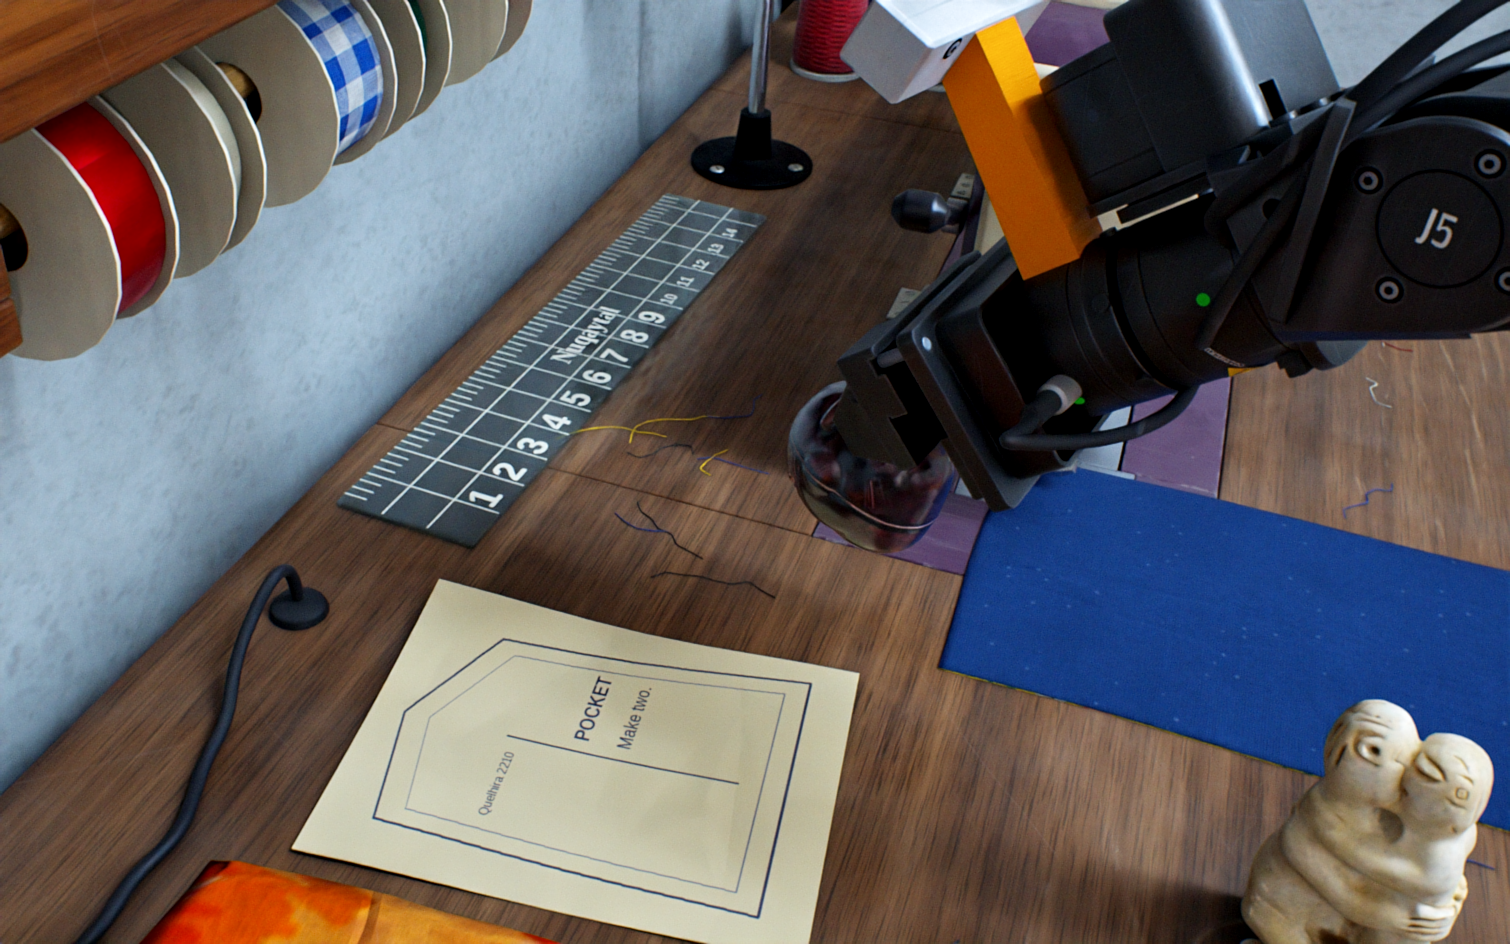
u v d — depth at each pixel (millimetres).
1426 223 383
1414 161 380
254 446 726
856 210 1039
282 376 735
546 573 698
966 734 626
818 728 620
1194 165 442
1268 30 439
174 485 671
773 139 1124
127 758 593
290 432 755
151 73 448
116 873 548
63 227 416
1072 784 606
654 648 658
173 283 635
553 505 741
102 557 634
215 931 461
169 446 660
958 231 688
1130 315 473
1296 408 851
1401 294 394
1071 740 626
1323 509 772
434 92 585
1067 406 490
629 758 604
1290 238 412
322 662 642
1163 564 725
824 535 732
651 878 555
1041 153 493
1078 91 463
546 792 587
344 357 789
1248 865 577
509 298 912
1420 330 394
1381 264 396
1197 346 460
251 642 651
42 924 529
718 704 631
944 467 570
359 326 796
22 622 596
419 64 556
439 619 658
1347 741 482
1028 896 559
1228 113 430
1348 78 1599
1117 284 495
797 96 1209
